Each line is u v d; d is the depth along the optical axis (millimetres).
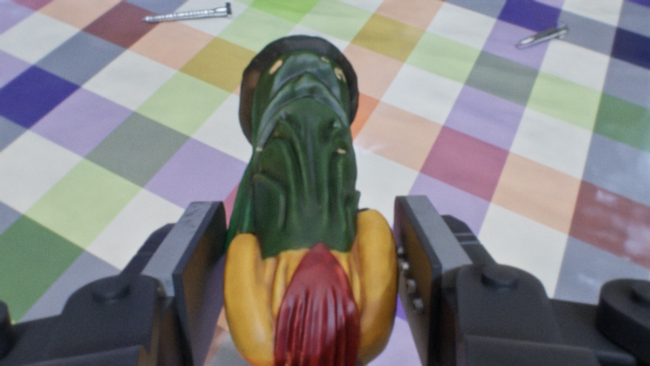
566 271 308
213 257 98
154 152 350
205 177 339
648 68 437
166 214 319
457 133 376
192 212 100
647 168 364
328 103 131
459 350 55
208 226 94
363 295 94
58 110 371
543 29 464
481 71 422
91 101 378
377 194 337
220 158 350
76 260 296
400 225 104
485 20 468
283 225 99
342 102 136
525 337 56
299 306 88
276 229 99
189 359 80
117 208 320
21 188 326
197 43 426
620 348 61
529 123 387
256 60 138
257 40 433
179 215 319
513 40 451
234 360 265
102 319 61
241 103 148
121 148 351
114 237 307
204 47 424
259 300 90
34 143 350
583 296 298
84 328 60
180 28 438
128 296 67
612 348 61
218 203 105
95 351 55
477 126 382
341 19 458
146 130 363
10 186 327
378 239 101
